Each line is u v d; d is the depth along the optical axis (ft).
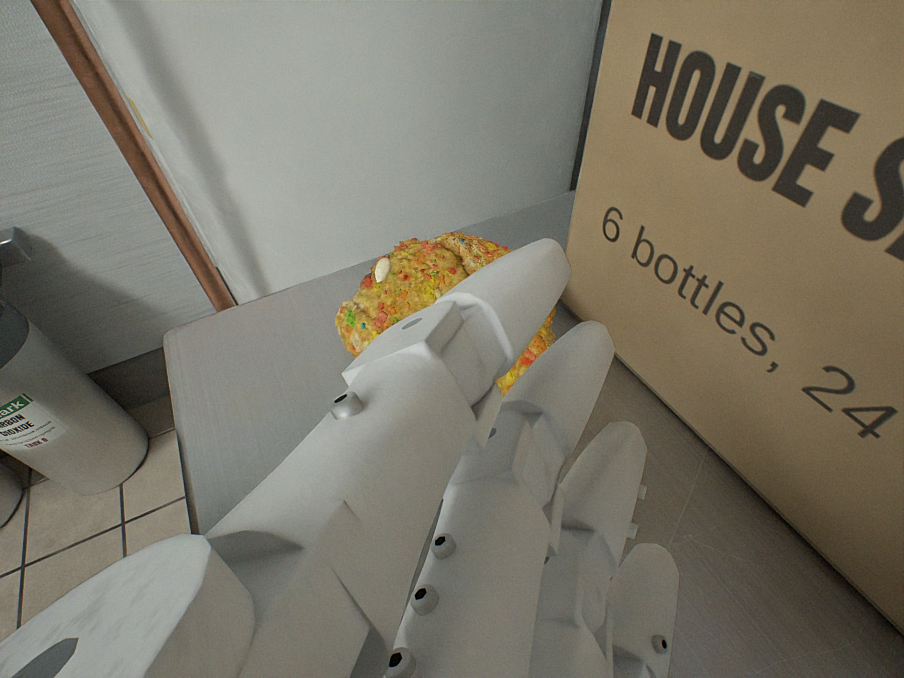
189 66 1.247
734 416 0.552
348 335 0.606
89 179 2.909
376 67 1.211
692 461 0.605
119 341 3.760
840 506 0.476
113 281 3.410
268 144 1.368
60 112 2.626
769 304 0.455
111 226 3.151
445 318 0.177
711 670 0.466
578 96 1.719
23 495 3.708
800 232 0.402
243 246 1.768
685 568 0.526
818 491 0.492
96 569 3.332
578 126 1.891
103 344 3.715
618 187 0.565
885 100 0.318
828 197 0.372
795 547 0.535
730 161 0.431
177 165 1.626
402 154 1.403
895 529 0.435
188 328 0.790
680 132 0.463
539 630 0.195
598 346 0.290
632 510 0.271
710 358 0.548
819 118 0.356
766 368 0.487
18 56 2.397
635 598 0.263
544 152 1.686
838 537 0.493
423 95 1.292
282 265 1.759
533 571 0.171
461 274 0.636
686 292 0.539
